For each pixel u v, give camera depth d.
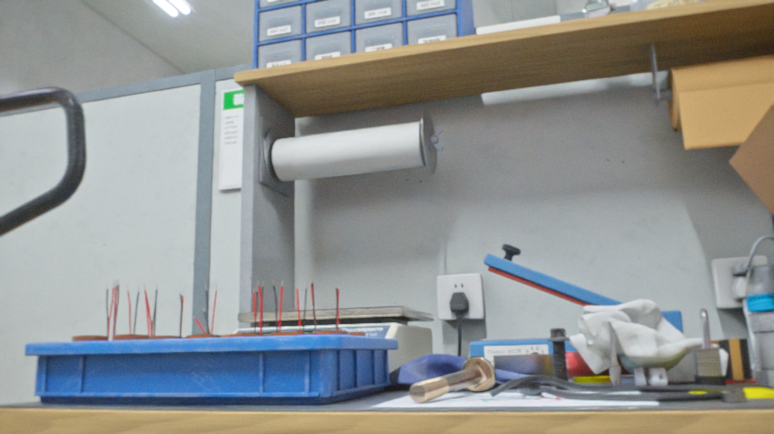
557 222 1.244
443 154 1.334
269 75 1.205
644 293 1.176
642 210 1.204
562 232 1.238
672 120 1.106
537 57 1.152
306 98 1.313
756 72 1.015
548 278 1.060
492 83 1.260
